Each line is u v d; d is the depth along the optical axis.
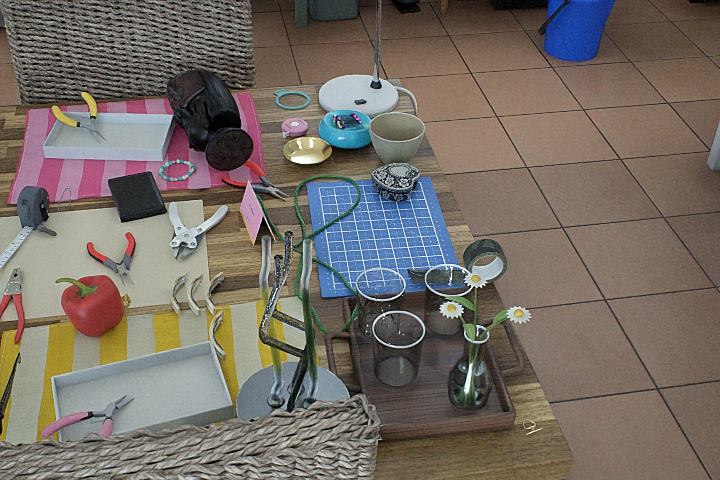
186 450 0.830
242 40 1.835
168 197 1.556
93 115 1.703
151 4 1.779
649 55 3.671
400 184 1.535
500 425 1.163
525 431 1.172
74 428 1.153
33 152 1.653
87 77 1.818
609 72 3.548
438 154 3.059
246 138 1.589
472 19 3.899
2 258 1.407
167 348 1.273
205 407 1.185
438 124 3.212
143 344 1.278
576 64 3.595
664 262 2.636
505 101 3.351
